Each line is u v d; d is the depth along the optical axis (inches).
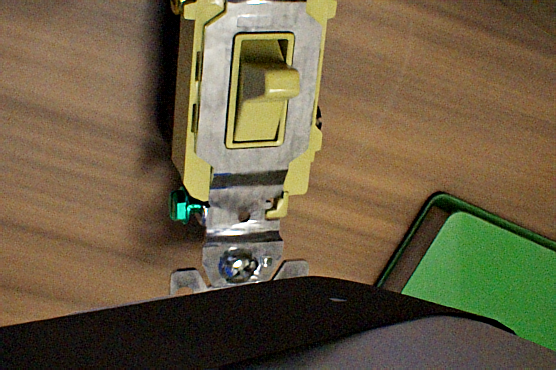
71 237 10.96
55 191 10.70
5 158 10.39
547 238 12.92
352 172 11.68
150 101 10.62
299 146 10.02
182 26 9.65
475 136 11.98
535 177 12.48
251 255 10.33
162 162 10.93
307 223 11.76
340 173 11.63
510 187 12.42
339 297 3.23
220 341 2.69
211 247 10.20
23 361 2.39
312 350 2.81
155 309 2.90
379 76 11.30
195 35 9.35
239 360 2.57
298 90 9.17
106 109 10.51
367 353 2.81
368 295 3.30
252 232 10.32
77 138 10.54
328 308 3.09
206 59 9.38
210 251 10.21
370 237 12.10
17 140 10.36
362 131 11.51
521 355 3.03
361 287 3.44
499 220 12.47
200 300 3.03
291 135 9.95
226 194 10.07
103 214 10.97
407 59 11.32
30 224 10.76
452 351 2.91
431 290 12.06
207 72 9.44
